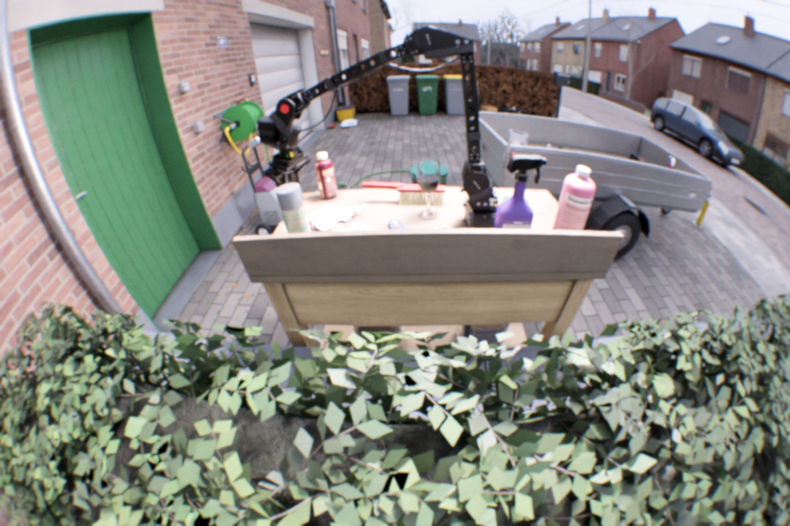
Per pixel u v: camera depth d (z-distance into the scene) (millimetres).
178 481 233
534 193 1024
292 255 698
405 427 390
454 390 400
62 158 878
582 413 363
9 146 430
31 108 490
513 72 5475
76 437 239
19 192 541
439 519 239
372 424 304
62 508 159
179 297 1885
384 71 5729
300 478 284
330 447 286
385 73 5746
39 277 692
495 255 661
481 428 319
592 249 626
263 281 764
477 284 765
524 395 345
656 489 217
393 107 5774
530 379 380
